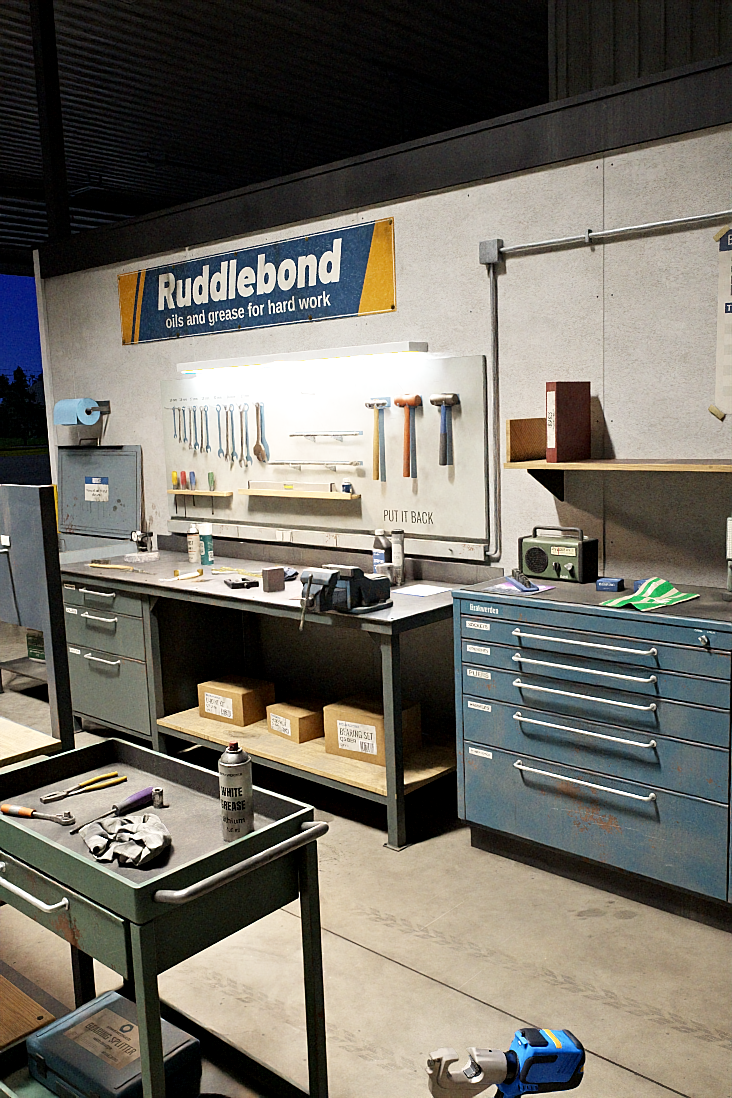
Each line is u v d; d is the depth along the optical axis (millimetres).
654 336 3465
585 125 3512
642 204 3431
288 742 4238
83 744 4980
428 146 3984
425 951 2965
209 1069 2229
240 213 4789
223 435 5095
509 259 3823
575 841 3282
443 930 3080
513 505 3964
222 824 1945
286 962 2932
